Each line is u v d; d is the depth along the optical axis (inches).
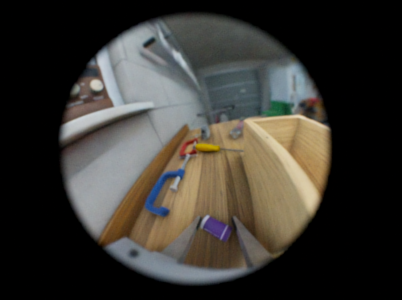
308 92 34.75
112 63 5.41
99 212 3.09
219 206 5.39
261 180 3.44
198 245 3.35
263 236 1.99
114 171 5.45
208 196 6.42
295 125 4.12
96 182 3.71
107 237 2.40
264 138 3.15
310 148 2.95
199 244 3.40
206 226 3.75
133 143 8.00
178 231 4.39
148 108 9.15
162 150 12.24
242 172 7.34
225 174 7.87
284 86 63.09
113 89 6.98
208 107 117.18
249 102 103.33
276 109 11.49
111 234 2.80
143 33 6.94
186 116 27.83
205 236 3.79
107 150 5.11
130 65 6.77
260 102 97.92
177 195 7.33
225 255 2.46
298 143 4.23
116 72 6.30
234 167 8.24
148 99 10.83
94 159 3.91
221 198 5.91
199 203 6.09
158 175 10.19
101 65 4.27
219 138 15.10
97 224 2.50
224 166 8.85
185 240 2.30
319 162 2.12
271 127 5.07
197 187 7.56
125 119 7.14
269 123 4.98
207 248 3.08
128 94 8.19
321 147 1.98
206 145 11.80
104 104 4.38
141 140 9.18
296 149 4.53
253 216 3.87
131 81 7.49
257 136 3.74
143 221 5.33
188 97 35.02
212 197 6.23
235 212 4.60
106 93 4.35
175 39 28.40
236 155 9.72
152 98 11.75
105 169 4.68
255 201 4.04
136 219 5.45
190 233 2.81
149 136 10.61
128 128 7.50
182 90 27.99
